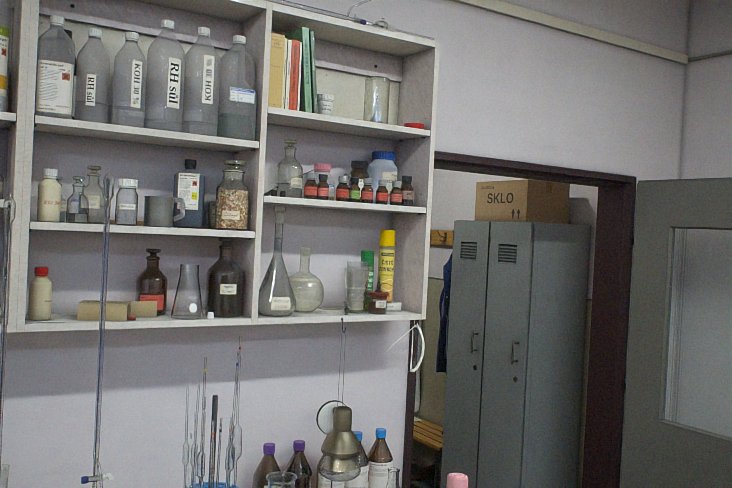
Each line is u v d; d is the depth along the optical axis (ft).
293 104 6.660
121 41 6.372
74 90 5.918
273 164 7.226
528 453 11.637
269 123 7.146
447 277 14.996
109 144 6.362
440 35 8.301
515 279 11.779
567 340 12.032
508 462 11.764
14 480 6.050
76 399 6.294
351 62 7.600
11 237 5.403
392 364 8.112
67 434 6.264
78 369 6.293
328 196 6.938
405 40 7.249
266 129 6.463
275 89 6.546
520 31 8.976
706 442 9.065
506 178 14.096
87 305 5.811
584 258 12.182
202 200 6.431
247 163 6.670
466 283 12.837
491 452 12.120
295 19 6.707
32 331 5.482
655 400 9.684
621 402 10.265
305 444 7.547
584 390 12.255
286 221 7.328
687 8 10.788
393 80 7.916
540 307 11.657
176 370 6.768
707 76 10.523
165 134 5.977
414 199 7.674
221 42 6.819
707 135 10.489
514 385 11.710
